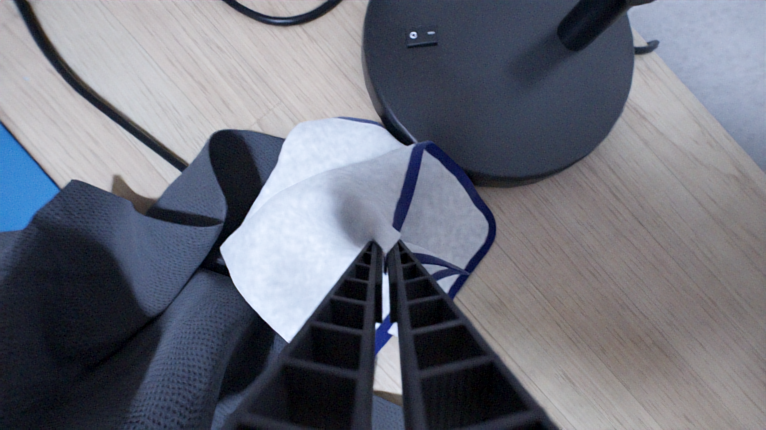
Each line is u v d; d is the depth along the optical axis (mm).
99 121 160
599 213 179
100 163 159
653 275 178
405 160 136
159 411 95
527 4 159
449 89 154
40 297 118
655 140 185
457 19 155
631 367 173
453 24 155
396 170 133
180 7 168
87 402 110
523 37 157
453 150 155
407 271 79
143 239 130
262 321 150
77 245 137
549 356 170
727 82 185
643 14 194
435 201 149
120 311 136
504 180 158
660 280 178
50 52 157
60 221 133
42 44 157
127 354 133
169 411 96
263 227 126
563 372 170
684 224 182
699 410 174
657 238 180
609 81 164
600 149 182
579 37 150
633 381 172
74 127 159
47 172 156
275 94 169
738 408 176
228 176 159
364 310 59
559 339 171
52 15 163
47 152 157
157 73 165
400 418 153
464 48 154
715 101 197
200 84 166
